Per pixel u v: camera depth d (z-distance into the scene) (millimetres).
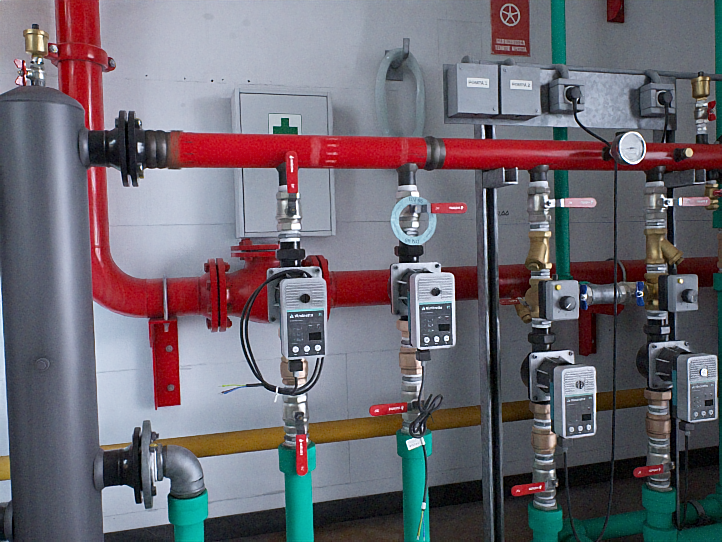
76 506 1254
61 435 1234
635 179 2422
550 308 1505
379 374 2153
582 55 2343
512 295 2070
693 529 1768
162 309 1771
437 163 1496
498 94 1574
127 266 1921
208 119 1976
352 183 2110
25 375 1216
